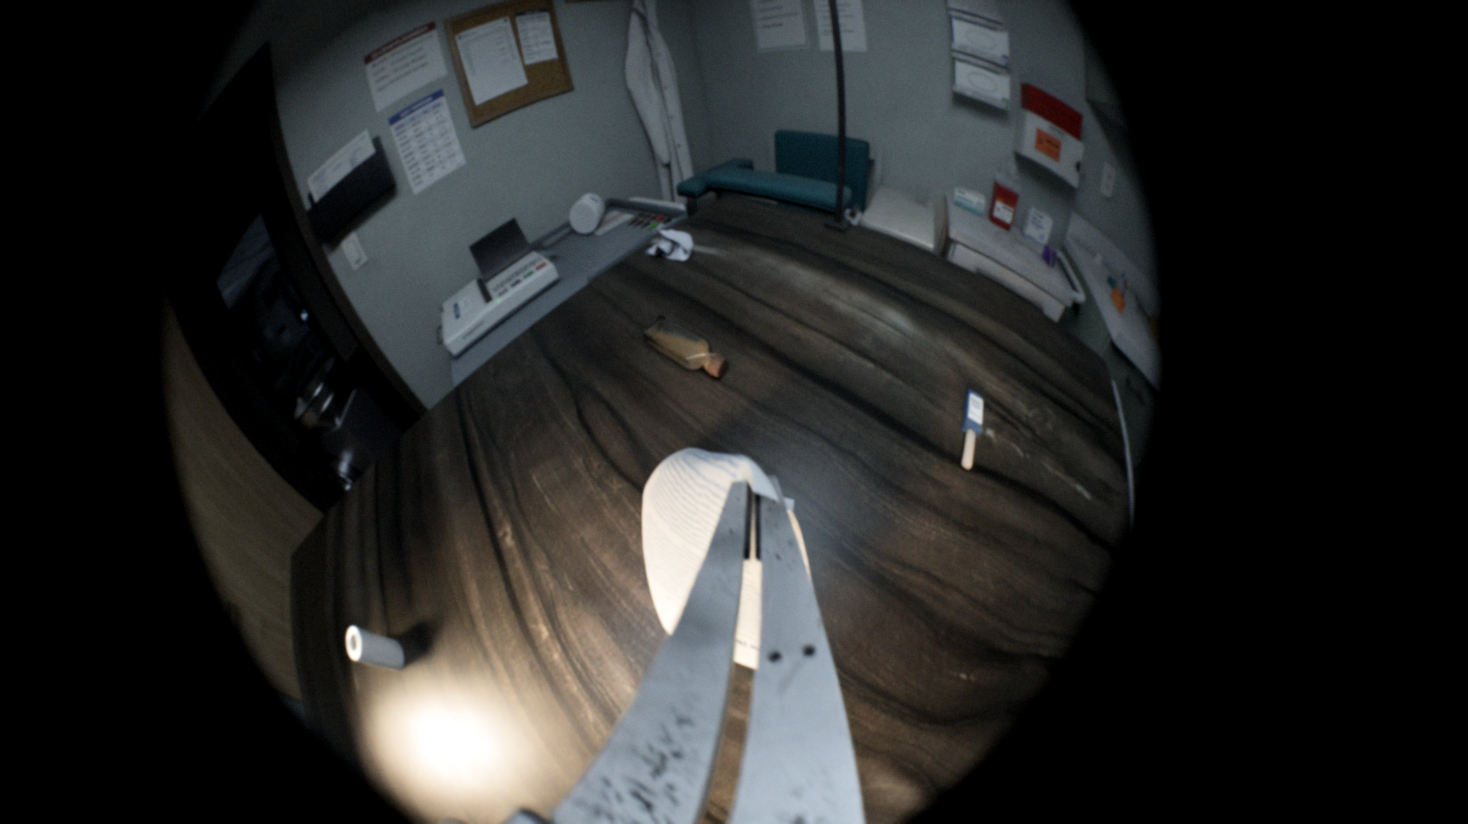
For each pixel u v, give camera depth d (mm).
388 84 473
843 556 196
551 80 868
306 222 407
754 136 1339
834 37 364
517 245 859
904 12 450
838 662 126
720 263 597
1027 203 406
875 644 122
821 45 802
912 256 481
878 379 319
